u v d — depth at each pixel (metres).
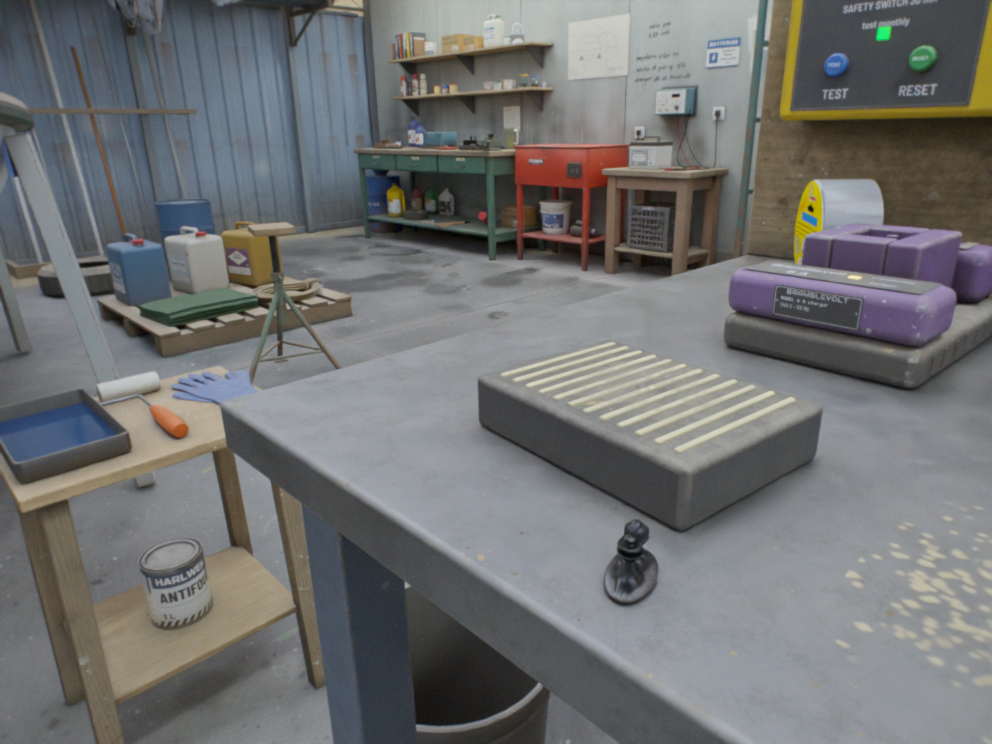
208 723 1.301
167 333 3.397
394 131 7.394
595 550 0.280
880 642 0.228
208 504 2.063
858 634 0.232
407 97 6.703
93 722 1.074
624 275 5.064
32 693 1.380
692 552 0.278
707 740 0.200
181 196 6.553
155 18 4.735
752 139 4.097
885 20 0.667
